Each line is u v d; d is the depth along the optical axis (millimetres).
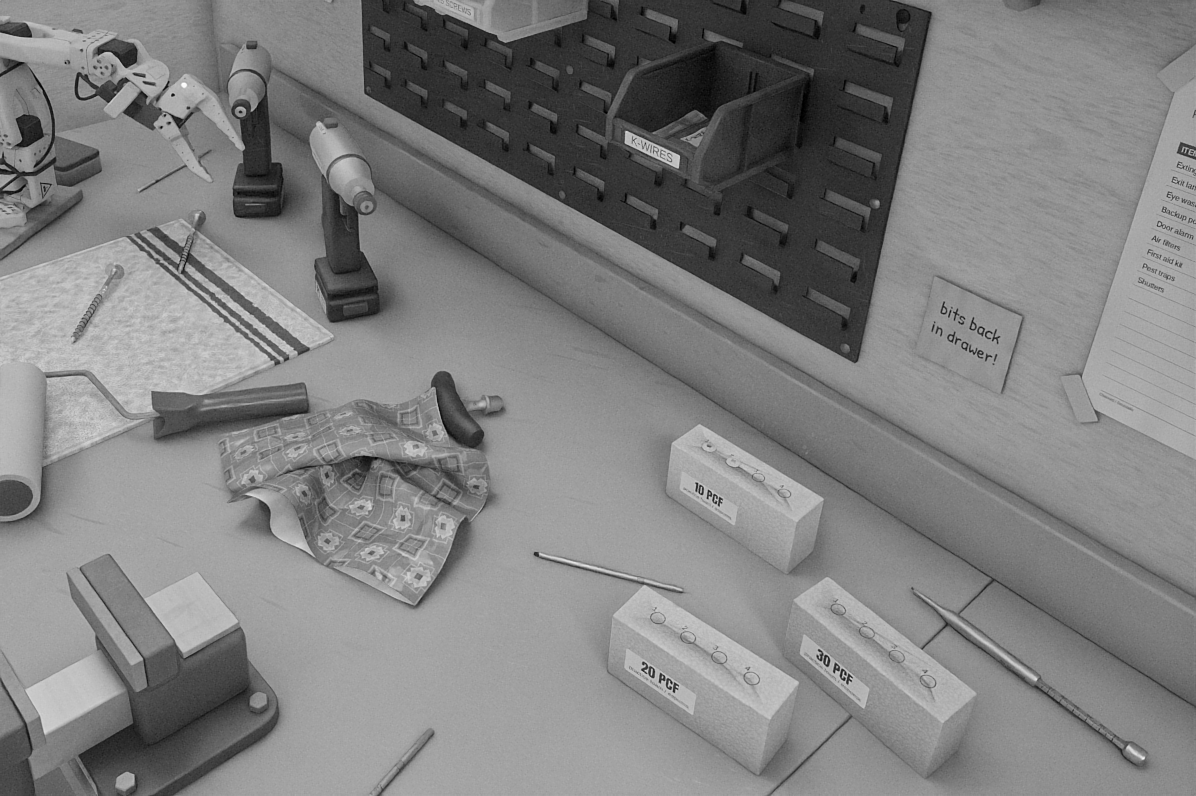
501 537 981
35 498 965
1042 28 816
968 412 955
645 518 1008
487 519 999
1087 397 866
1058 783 796
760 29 997
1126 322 828
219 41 1806
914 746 794
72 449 1050
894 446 998
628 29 1117
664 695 827
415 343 1226
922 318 963
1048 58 818
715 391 1149
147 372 1156
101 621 741
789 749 811
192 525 978
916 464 986
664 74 987
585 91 1179
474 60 1316
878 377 1015
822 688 855
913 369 984
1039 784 795
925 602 936
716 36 1043
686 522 1006
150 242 1380
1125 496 871
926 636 905
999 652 883
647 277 1208
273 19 1654
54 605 896
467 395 1151
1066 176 833
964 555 975
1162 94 767
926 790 787
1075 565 897
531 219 1316
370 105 1523
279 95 1664
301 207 1481
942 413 975
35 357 1169
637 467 1067
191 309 1258
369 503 1006
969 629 901
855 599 859
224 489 1018
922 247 943
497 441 1091
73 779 782
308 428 1071
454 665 862
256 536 970
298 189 1524
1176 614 845
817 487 1053
